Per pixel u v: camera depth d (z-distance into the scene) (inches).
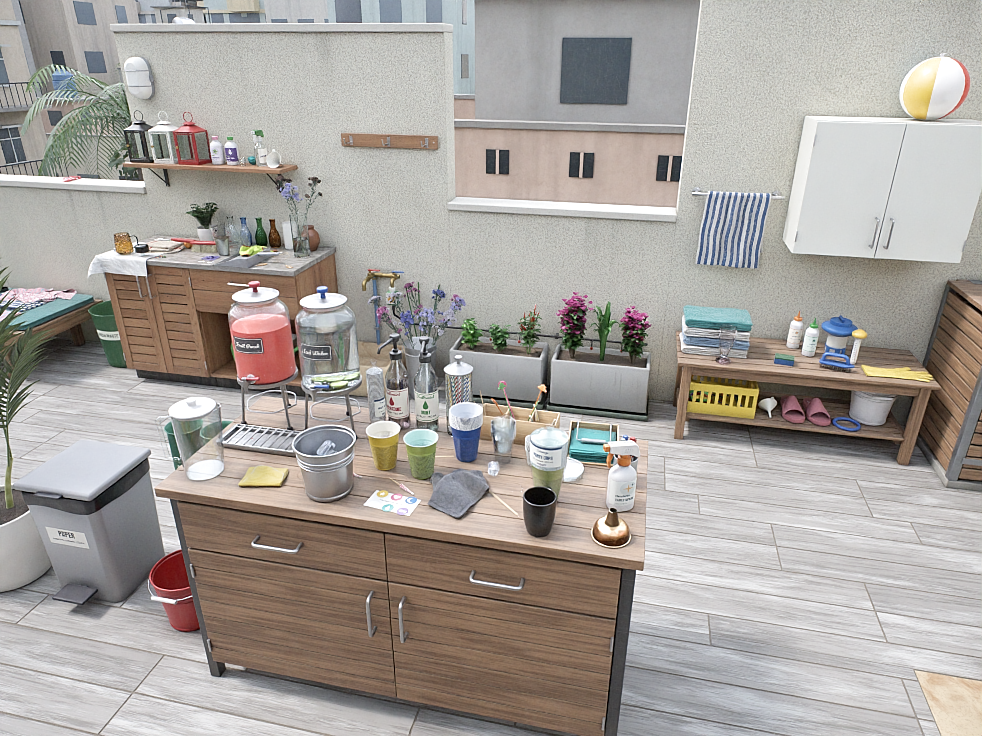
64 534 92.65
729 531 112.87
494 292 154.45
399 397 82.39
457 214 148.91
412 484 73.72
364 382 154.90
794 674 86.64
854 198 119.84
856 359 132.02
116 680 85.03
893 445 138.63
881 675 86.70
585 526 67.31
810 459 133.51
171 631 92.35
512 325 156.79
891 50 119.52
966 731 79.44
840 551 108.47
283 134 150.18
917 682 85.68
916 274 133.46
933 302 134.87
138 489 97.35
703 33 124.73
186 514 74.02
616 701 72.17
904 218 119.40
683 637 92.07
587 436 80.30
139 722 79.70
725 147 131.70
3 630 92.28
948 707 82.38
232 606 78.52
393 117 143.37
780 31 121.99
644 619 94.98
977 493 123.41
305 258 149.04
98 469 93.46
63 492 88.80
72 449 98.15
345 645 77.00
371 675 78.11
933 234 119.42
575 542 65.07
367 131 145.80
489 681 74.26
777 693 84.11
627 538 64.81
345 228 156.08
